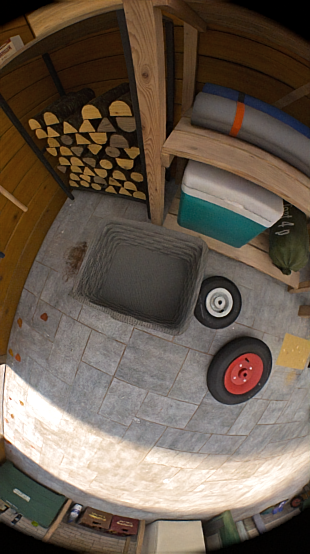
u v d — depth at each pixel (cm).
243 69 15.2
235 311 67.4
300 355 61.5
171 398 67.1
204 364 69.6
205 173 41.6
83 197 96.3
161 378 70.1
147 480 49.9
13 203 58.9
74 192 98.3
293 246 48.1
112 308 59.0
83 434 63.9
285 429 47.9
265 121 19.3
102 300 72.1
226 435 56.4
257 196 38.6
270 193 38.6
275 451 42.2
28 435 62.7
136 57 9.3
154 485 47.5
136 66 11.2
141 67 11.4
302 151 19.0
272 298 72.3
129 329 76.8
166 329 52.6
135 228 63.8
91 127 40.4
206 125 28.4
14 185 54.5
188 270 76.6
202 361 70.0
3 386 73.1
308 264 72.8
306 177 26.1
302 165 22.5
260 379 57.3
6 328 76.5
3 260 65.2
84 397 70.2
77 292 58.7
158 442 60.2
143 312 75.8
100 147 51.1
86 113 33.0
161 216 64.6
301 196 24.9
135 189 71.3
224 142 30.2
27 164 55.1
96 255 65.6
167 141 30.7
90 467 55.3
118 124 37.5
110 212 91.3
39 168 63.4
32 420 66.6
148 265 81.3
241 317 72.5
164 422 63.7
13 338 80.7
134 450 59.4
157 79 13.5
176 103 42.6
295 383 57.5
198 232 72.6
